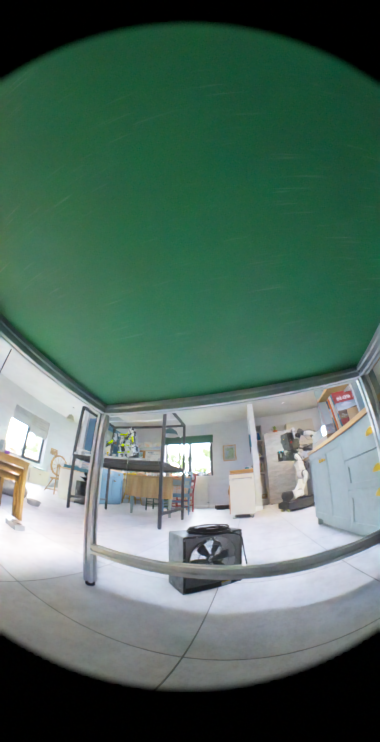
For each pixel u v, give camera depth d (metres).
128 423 6.352
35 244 0.300
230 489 2.773
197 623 0.236
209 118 0.152
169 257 0.355
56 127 0.127
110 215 0.281
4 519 0.717
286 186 0.231
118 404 0.887
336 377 0.662
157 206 0.275
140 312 0.464
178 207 0.278
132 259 0.355
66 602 0.222
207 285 0.405
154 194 0.258
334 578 0.307
